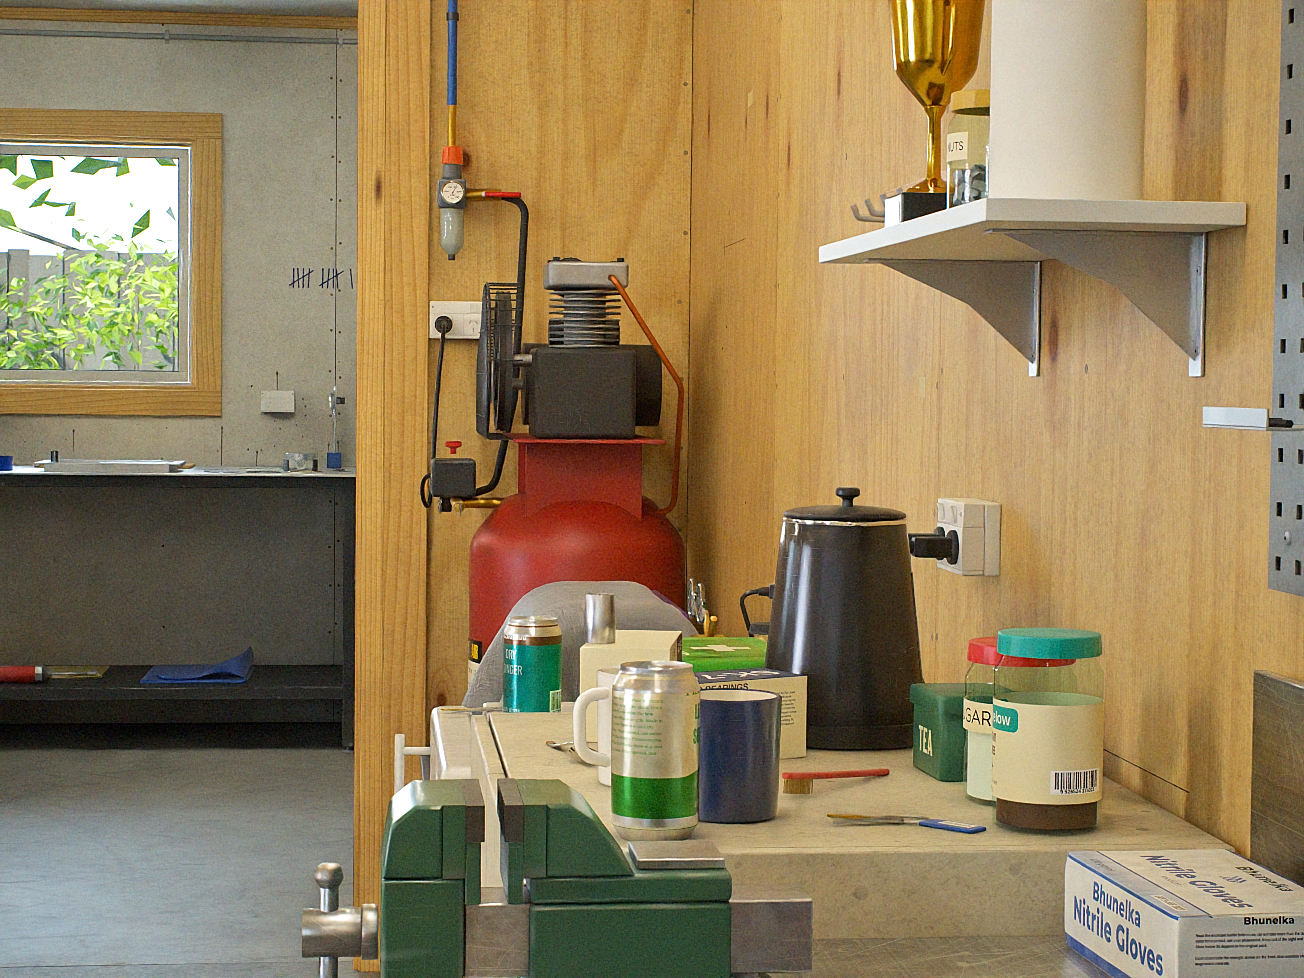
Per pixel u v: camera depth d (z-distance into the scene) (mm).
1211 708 1931
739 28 4496
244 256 8719
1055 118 1890
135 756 8052
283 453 8767
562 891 1494
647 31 5150
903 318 3072
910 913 1819
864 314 3320
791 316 3908
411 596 5131
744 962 1526
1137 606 2120
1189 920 1533
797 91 3865
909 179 3043
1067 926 1734
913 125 3022
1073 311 2320
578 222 5153
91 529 8704
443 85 5108
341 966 5223
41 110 8599
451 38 5076
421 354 5110
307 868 6255
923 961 1685
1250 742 1845
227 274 8716
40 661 8706
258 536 8771
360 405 5136
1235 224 1854
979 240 2089
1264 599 1817
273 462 8765
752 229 4323
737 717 1909
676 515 5205
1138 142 1916
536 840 1485
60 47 8615
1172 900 1578
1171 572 2030
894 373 3124
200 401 8707
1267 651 1810
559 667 2813
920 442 2972
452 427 5143
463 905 1487
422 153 5091
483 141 5122
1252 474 1843
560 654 2815
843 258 2420
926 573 2935
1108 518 2205
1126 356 2155
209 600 8762
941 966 1671
